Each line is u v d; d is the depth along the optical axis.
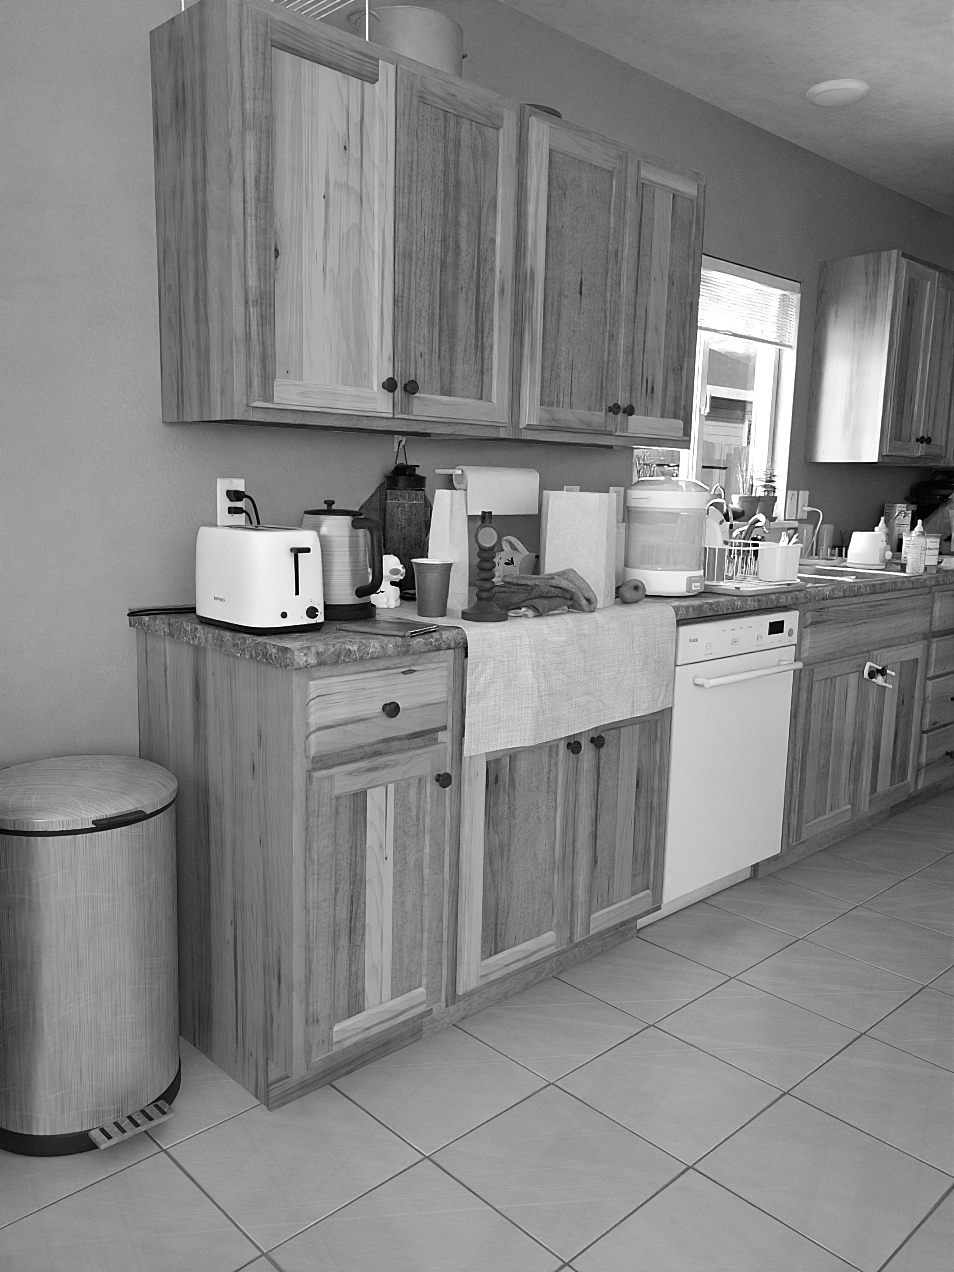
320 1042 1.901
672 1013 2.365
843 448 3.963
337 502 2.533
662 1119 1.972
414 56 2.228
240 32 1.882
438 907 2.072
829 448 4.004
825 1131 1.955
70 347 2.039
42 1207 1.709
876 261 3.813
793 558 2.943
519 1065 2.136
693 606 2.568
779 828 3.070
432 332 2.268
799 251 3.861
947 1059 2.214
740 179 3.539
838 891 3.102
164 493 2.214
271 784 1.865
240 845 1.965
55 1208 1.704
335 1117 1.951
